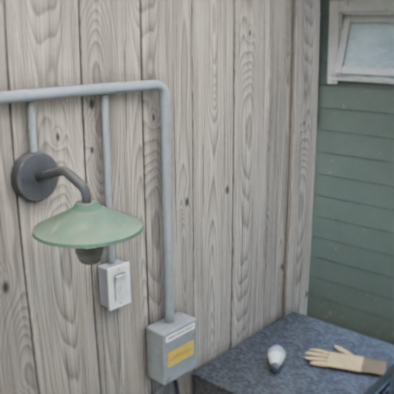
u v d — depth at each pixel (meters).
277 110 1.893
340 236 3.470
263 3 1.734
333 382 1.698
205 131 1.636
